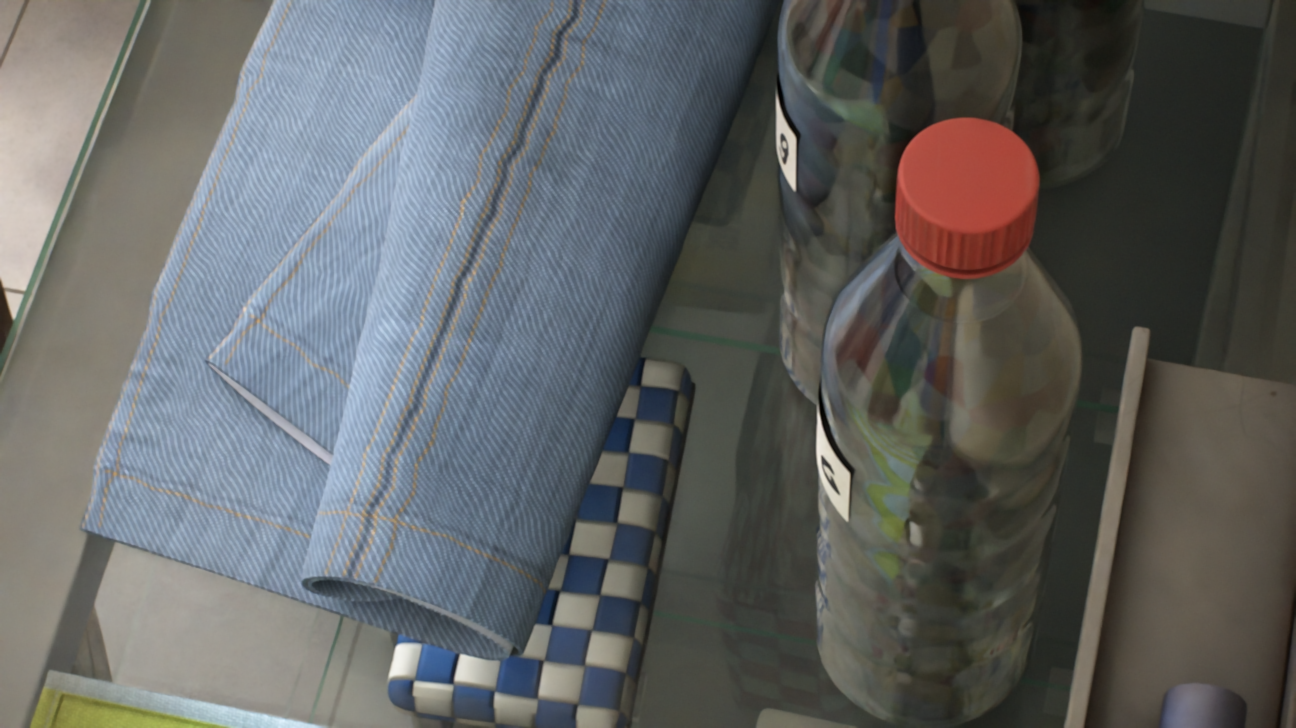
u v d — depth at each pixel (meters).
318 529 0.868
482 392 0.882
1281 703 0.614
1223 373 0.656
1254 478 0.642
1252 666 0.618
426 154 0.924
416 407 0.875
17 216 2.181
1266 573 0.630
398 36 0.991
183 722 0.862
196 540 0.894
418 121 0.937
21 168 2.203
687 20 0.958
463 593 0.853
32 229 2.174
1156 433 0.648
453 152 0.922
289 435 0.912
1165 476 0.643
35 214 2.181
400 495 0.862
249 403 0.918
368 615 0.879
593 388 0.894
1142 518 0.638
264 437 0.912
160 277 0.944
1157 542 0.634
